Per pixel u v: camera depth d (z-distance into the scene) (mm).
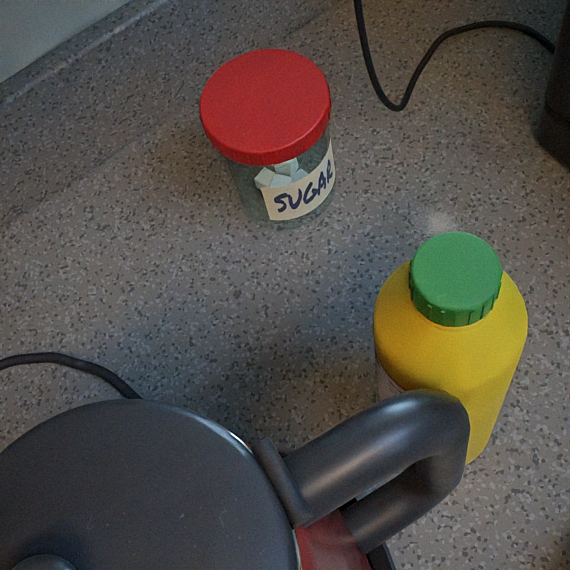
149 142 587
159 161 578
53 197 577
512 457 448
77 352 518
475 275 283
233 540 234
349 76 587
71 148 554
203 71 580
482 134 548
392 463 257
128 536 237
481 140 546
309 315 506
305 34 612
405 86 576
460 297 281
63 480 249
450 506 441
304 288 515
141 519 239
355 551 359
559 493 436
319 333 499
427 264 288
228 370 497
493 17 593
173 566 232
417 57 586
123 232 555
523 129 545
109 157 586
